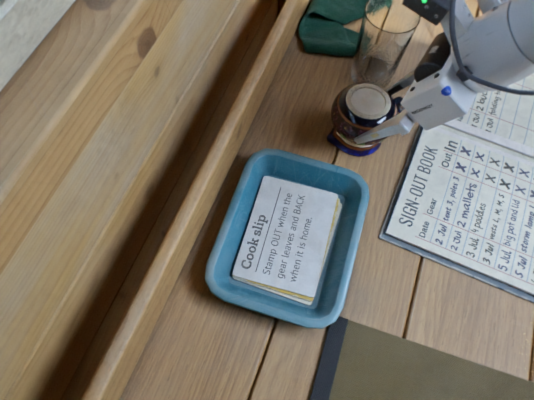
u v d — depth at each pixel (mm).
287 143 650
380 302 551
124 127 501
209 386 502
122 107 482
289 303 540
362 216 569
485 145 650
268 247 567
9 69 274
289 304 538
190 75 634
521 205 605
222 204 603
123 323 461
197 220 550
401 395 502
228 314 538
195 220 541
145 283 480
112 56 304
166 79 563
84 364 619
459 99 447
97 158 468
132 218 606
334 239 582
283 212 590
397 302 552
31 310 444
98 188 491
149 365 509
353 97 591
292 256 563
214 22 654
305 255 564
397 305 550
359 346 524
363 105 586
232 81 841
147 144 574
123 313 699
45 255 435
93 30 303
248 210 590
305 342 527
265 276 550
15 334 432
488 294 560
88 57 292
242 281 551
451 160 633
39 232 413
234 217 564
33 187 271
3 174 252
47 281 455
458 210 599
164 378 504
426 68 469
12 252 272
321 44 719
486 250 576
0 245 259
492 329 541
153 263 490
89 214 491
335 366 512
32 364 481
